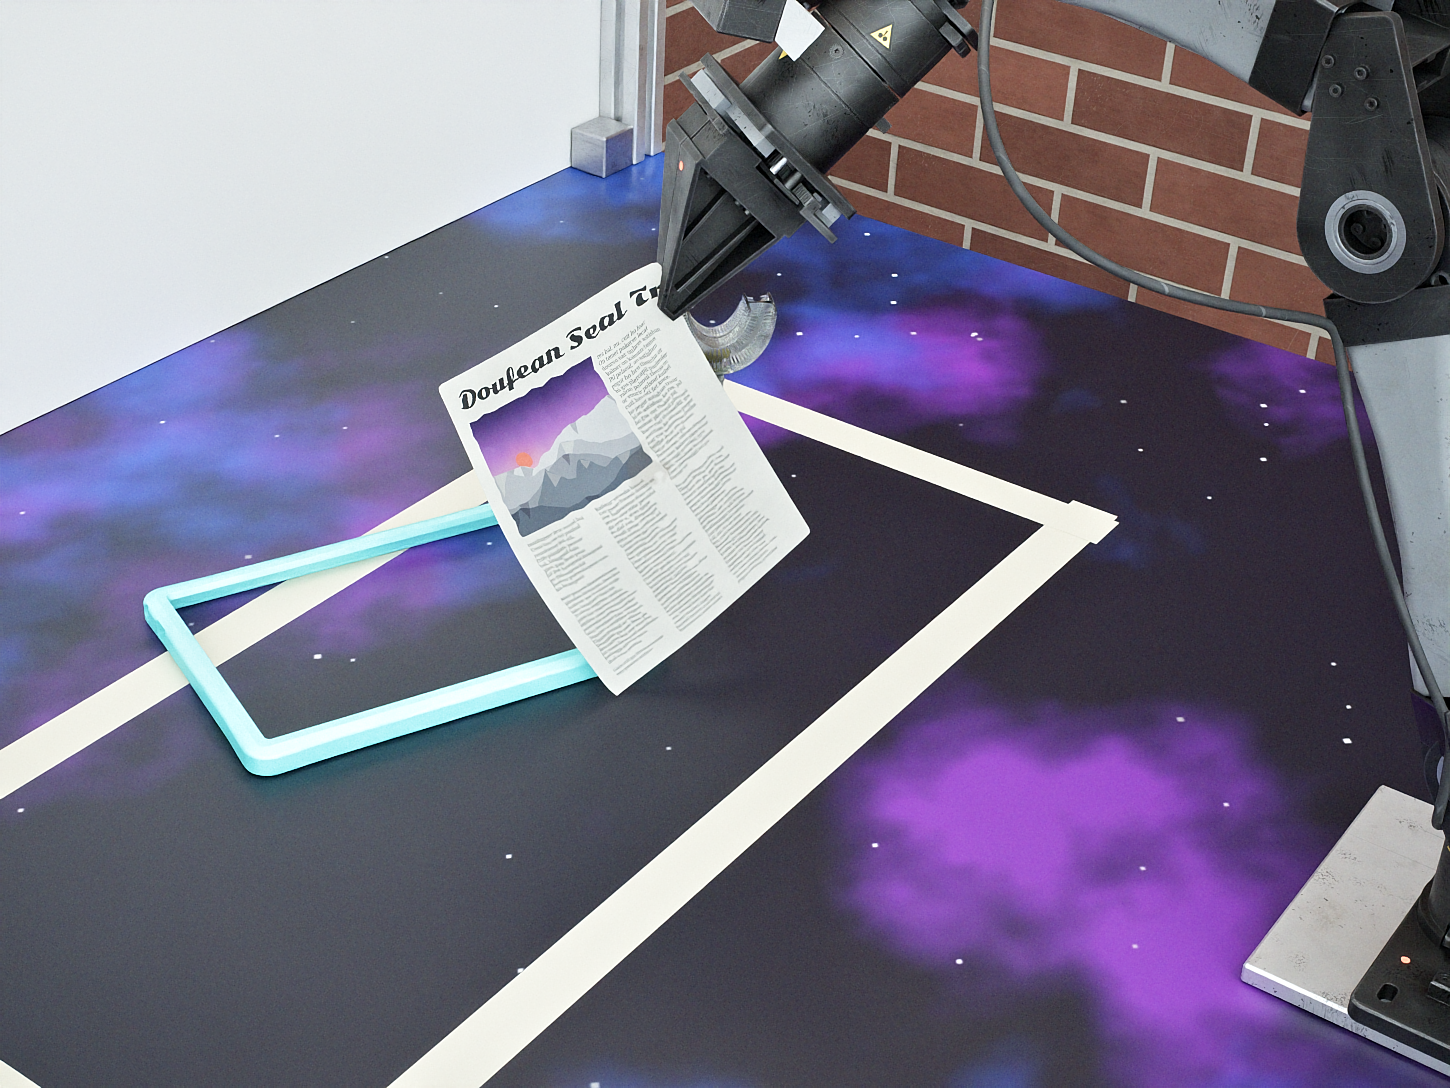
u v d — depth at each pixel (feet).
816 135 3.695
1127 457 5.102
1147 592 4.631
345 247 5.690
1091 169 7.703
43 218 4.850
